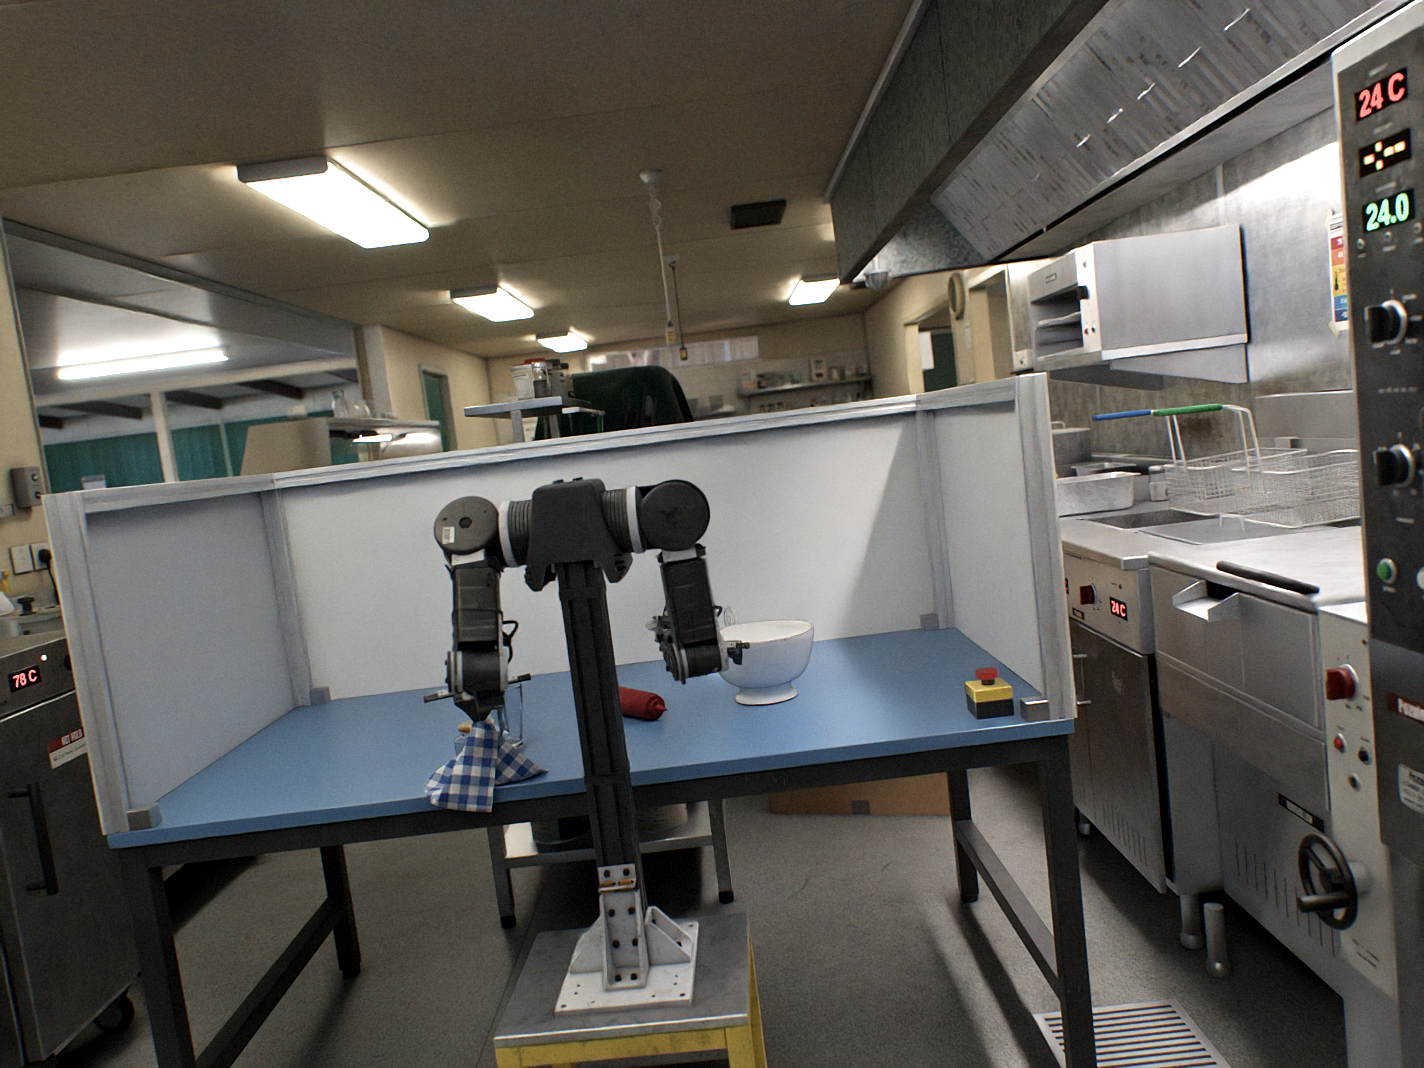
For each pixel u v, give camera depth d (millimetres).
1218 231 3215
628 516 1540
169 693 2098
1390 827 1451
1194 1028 2092
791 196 4929
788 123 3718
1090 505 3105
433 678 2725
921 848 3109
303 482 2634
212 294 5558
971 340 6610
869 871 2996
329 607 2705
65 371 7622
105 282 4980
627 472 2677
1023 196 4109
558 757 1968
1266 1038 2038
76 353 7122
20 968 2167
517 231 4963
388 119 3161
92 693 1820
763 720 2048
